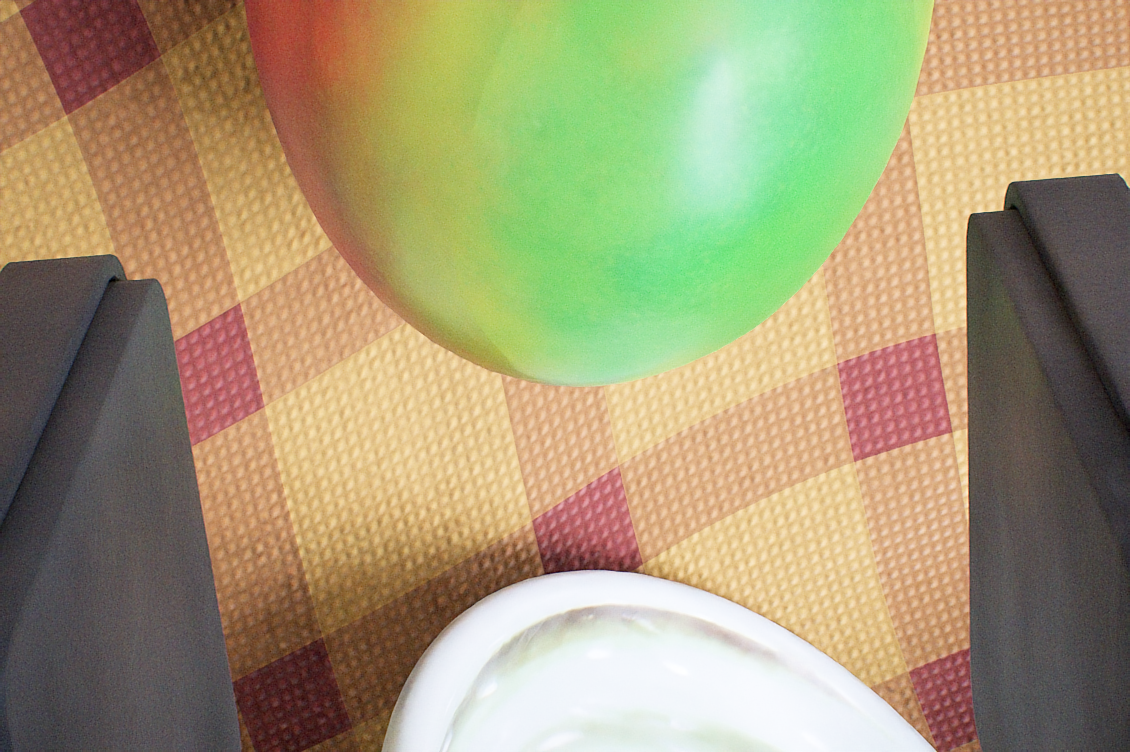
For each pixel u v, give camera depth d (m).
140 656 0.104
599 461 0.278
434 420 0.273
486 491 0.275
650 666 0.272
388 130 0.192
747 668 0.277
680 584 0.274
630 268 0.185
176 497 0.114
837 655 0.289
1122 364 0.092
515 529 0.277
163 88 0.258
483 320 0.196
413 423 0.273
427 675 0.237
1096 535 0.087
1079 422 0.091
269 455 0.271
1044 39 0.272
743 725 0.278
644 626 0.269
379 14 0.190
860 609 0.288
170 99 0.259
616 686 0.269
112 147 0.259
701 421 0.278
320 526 0.274
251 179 0.263
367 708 0.281
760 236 0.187
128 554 0.103
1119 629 0.084
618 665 0.269
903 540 0.286
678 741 0.274
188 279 0.265
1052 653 0.098
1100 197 0.108
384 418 0.272
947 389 0.281
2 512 0.091
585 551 0.280
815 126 0.185
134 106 0.258
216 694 0.121
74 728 0.091
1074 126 0.277
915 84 0.205
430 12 0.186
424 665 0.239
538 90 0.181
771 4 0.180
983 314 0.110
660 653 0.272
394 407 0.272
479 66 0.184
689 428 0.278
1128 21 0.273
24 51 0.254
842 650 0.289
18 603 0.085
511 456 0.274
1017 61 0.273
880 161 0.202
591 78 0.180
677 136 0.179
